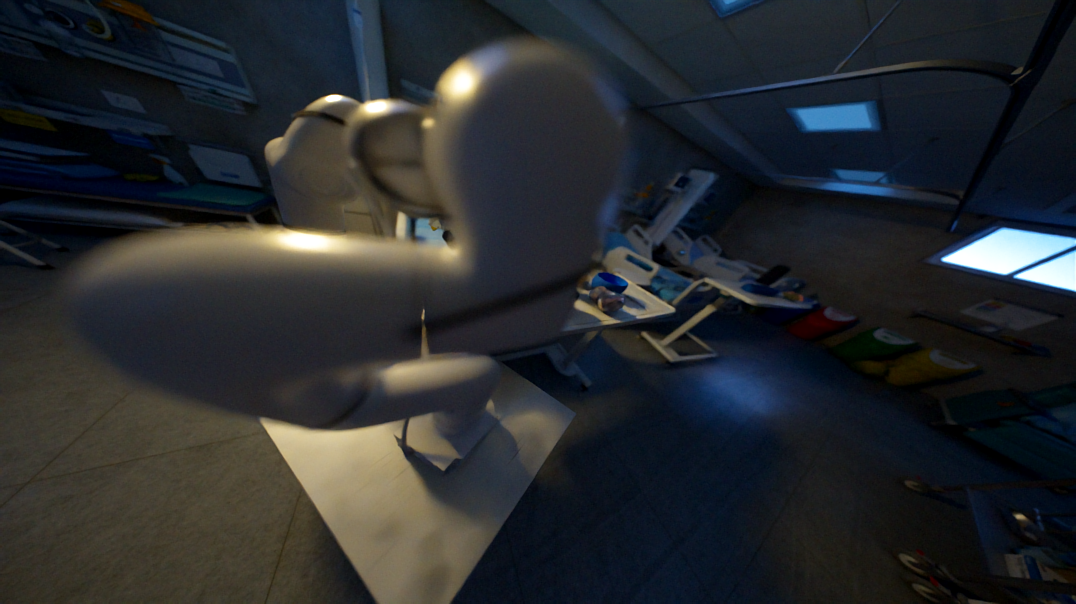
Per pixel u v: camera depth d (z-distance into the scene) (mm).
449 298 85
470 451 362
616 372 1609
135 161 1472
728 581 790
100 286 52
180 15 1172
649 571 760
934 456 1723
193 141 1457
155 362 58
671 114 2280
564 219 73
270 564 586
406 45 1498
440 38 1525
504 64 56
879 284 3017
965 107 1358
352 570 611
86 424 717
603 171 71
